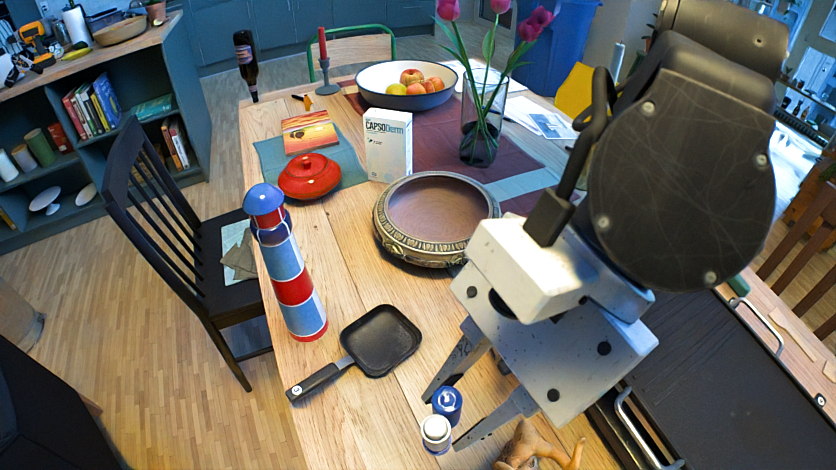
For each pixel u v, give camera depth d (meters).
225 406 1.127
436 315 0.557
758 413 0.312
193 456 0.987
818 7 2.501
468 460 0.407
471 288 0.197
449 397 0.213
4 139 1.384
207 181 2.007
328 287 0.589
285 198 0.742
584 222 0.161
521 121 0.988
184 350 1.264
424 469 0.399
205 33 2.990
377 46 1.474
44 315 1.239
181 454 0.985
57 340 1.218
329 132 0.905
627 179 0.097
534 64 2.733
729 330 0.395
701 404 0.330
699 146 0.086
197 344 1.288
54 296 1.383
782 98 3.284
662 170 0.092
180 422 1.063
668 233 0.093
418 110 0.956
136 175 1.783
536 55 2.672
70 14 1.311
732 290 0.581
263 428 1.087
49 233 1.669
